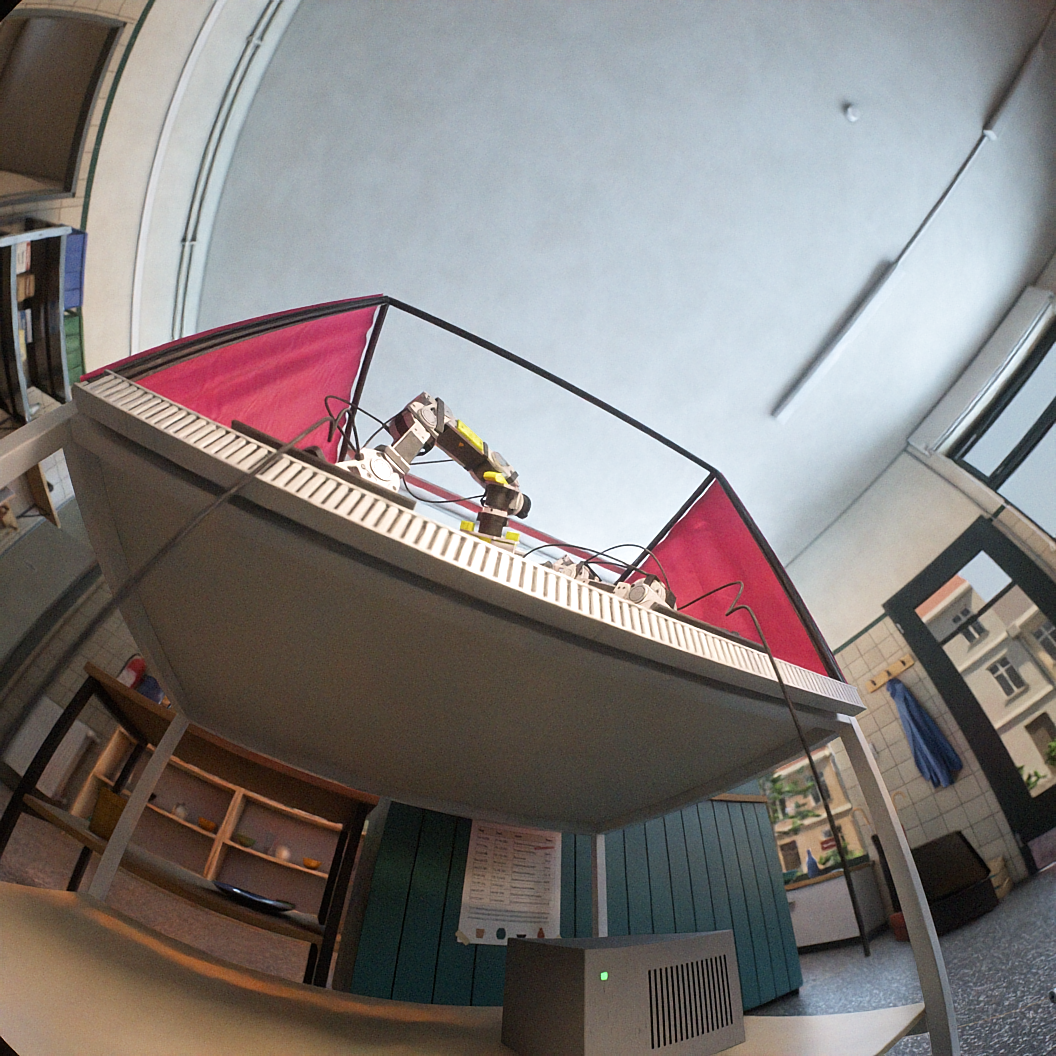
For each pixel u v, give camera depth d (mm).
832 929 1370
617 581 1627
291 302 2293
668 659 399
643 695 491
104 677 623
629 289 2308
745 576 1016
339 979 621
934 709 1880
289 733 667
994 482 2097
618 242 2126
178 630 466
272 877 1700
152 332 1876
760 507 3317
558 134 1715
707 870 1121
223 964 319
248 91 1252
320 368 859
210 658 507
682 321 2418
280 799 1030
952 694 1796
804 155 1645
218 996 205
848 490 3168
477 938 692
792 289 2211
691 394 2734
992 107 961
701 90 1478
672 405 2793
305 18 1017
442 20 1195
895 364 2431
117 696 658
